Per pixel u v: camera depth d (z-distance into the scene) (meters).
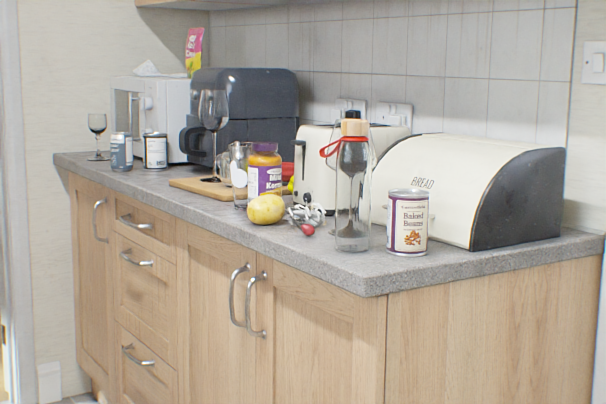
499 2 1.802
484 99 1.867
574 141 1.671
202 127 2.319
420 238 1.413
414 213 1.400
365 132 1.405
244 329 1.756
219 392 1.914
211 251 1.867
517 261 1.484
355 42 2.274
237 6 2.743
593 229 1.636
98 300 2.667
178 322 2.073
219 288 1.865
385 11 2.148
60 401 2.952
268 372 1.678
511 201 1.489
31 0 2.702
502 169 1.463
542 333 1.569
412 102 2.086
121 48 2.894
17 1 2.679
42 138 2.793
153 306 2.239
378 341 1.342
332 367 1.481
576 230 1.654
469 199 1.476
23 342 2.857
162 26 2.965
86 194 2.655
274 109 2.317
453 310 1.425
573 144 1.674
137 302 2.347
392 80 2.148
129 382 2.468
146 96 2.525
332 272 1.366
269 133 2.321
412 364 1.391
